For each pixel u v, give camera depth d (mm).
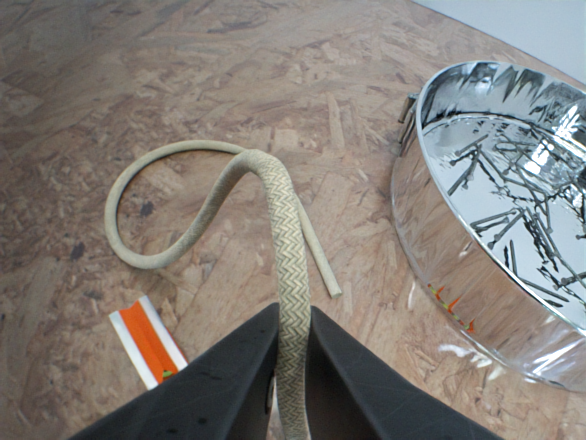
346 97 293
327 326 69
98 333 137
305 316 70
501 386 207
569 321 167
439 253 200
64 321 131
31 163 155
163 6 275
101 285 147
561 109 361
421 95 221
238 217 198
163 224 177
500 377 210
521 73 321
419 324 208
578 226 312
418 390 52
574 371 200
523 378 215
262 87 263
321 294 195
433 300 220
